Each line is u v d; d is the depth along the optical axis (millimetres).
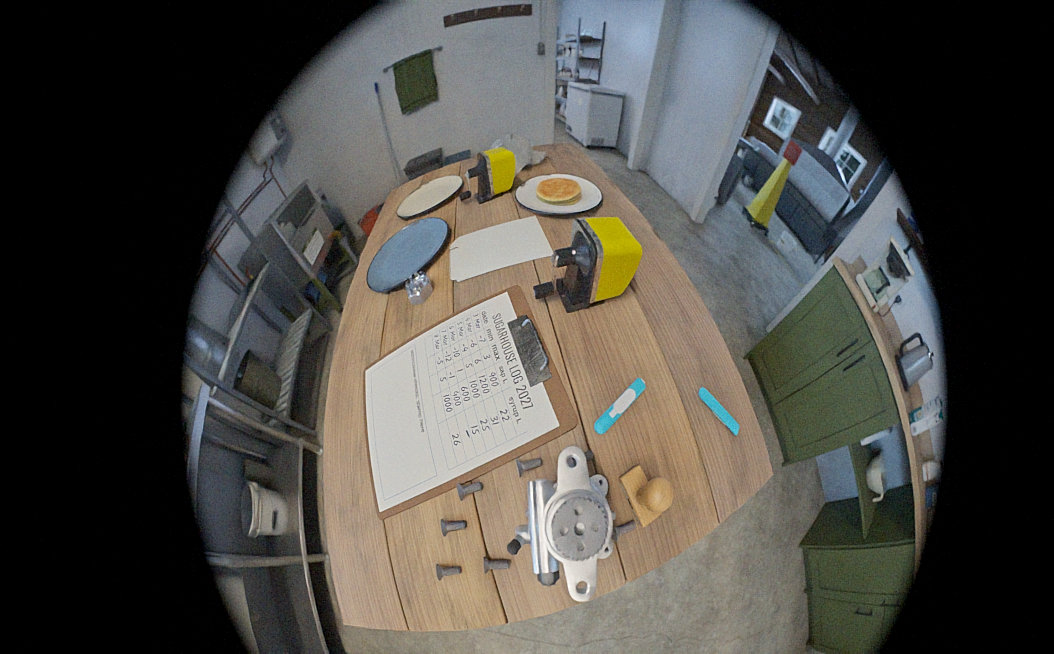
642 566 236
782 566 817
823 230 1821
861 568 340
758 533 903
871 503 436
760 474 275
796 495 966
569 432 287
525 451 274
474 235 399
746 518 936
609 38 1244
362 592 188
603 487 223
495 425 280
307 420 962
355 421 271
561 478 182
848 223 1288
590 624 780
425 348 311
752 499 970
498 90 1098
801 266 2028
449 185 504
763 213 1859
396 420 273
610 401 303
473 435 274
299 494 641
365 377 293
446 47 597
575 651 729
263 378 567
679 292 380
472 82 956
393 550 219
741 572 835
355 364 303
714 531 921
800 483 992
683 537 247
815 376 721
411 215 429
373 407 276
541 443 278
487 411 285
